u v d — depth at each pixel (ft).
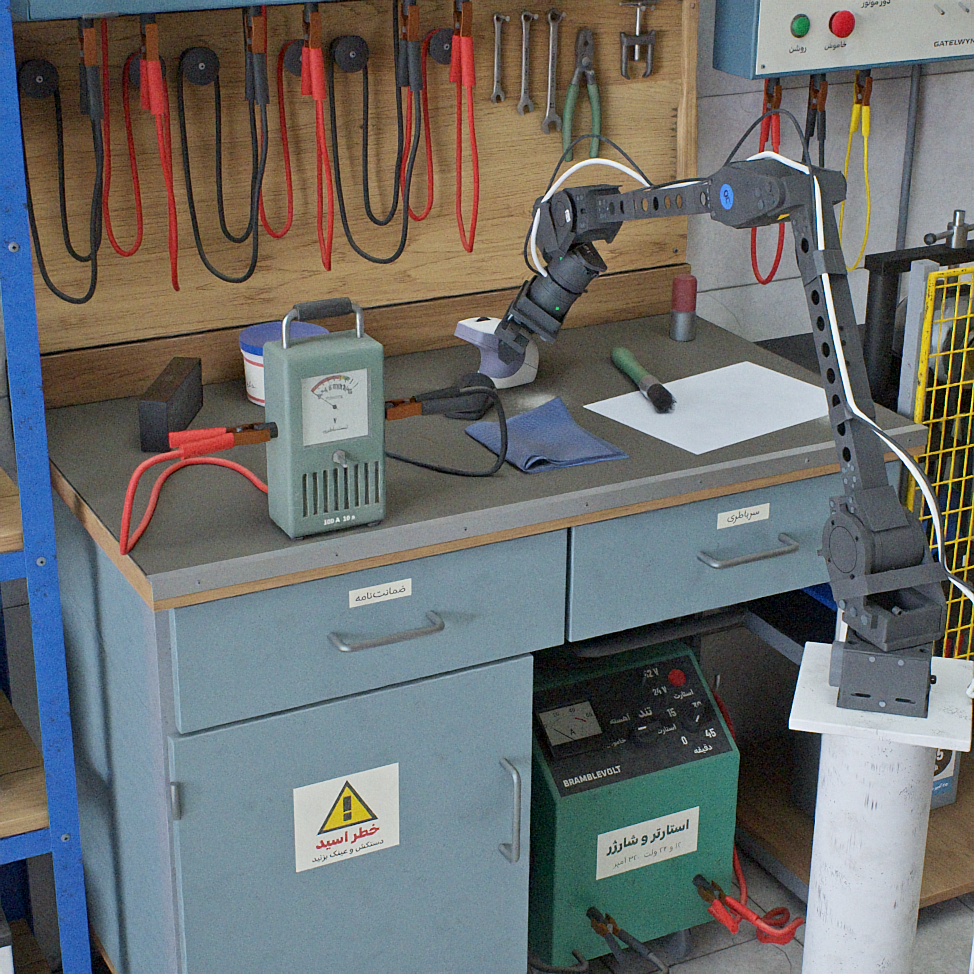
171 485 7.250
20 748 7.898
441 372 8.474
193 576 6.534
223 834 7.022
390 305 8.610
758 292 9.575
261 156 7.472
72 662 7.932
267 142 7.455
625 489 7.267
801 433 7.815
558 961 8.541
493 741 7.460
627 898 8.604
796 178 6.366
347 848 7.308
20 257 6.620
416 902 7.561
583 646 7.908
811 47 8.803
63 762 7.386
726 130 9.152
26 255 6.627
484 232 8.667
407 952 7.630
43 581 7.083
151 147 7.809
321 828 7.218
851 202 9.654
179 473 7.361
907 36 9.035
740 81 9.090
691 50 8.683
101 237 7.727
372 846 7.361
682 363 8.615
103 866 8.068
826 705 6.368
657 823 8.527
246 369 8.053
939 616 6.306
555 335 8.102
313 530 6.785
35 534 7.003
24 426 6.839
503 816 7.616
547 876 8.414
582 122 8.705
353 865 7.352
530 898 8.613
